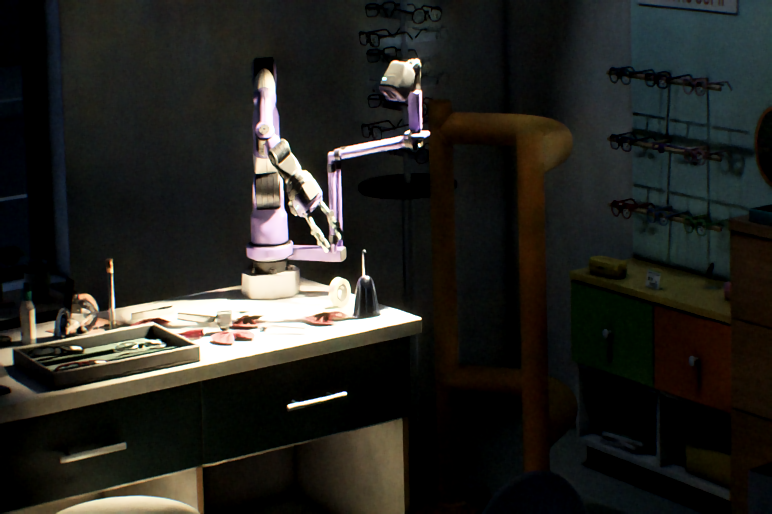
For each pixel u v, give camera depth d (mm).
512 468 7063
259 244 5087
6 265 6766
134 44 6762
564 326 7498
